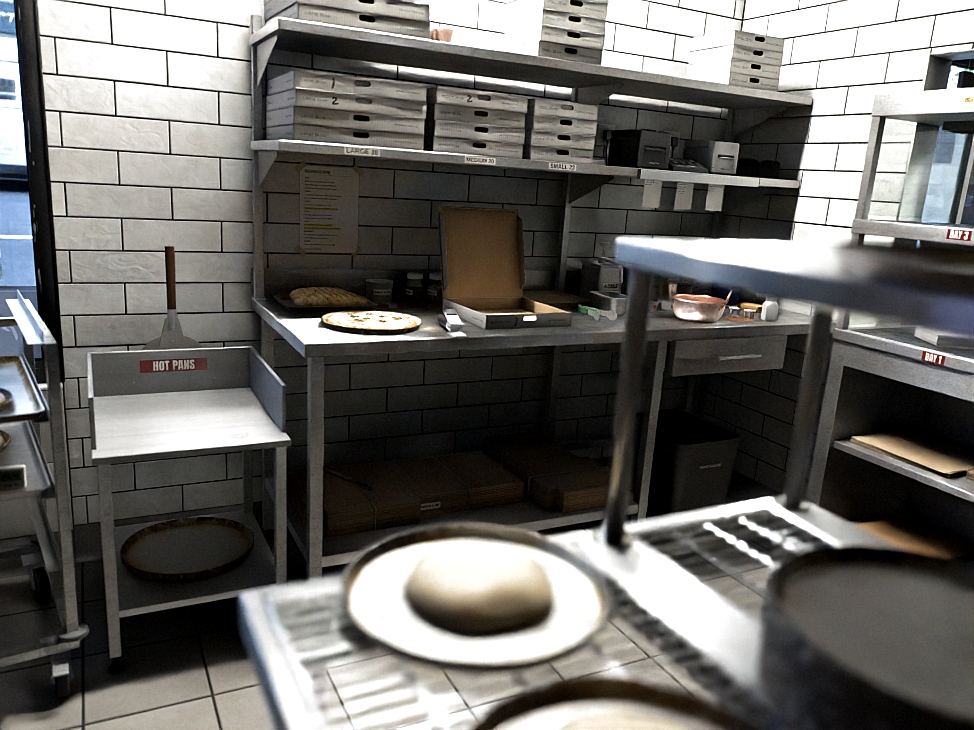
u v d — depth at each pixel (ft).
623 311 9.249
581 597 2.893
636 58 10.400
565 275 10.499
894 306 2.078
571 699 2.317
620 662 7.499
